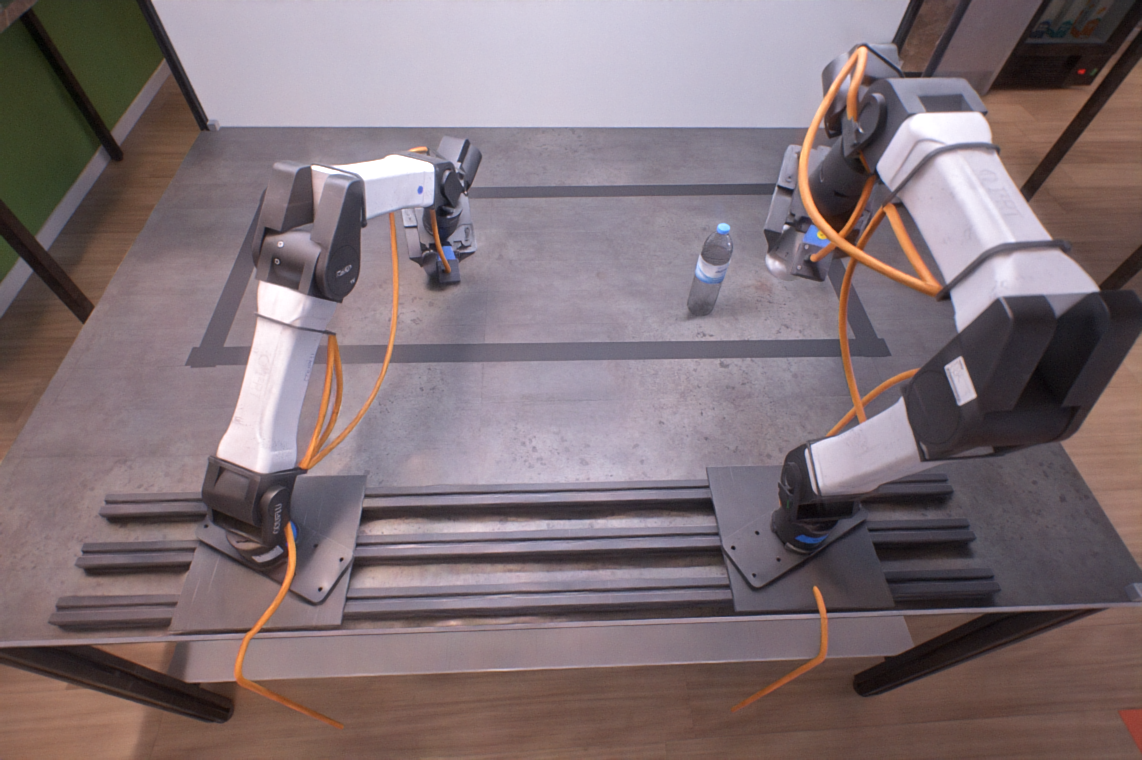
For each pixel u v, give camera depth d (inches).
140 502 30.29
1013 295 14.25
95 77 99.52
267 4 45.56
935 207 17.38
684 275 43.04
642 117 54.22
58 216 89.96
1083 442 72.08
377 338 38.66
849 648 48.32
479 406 35.64
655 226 46.33
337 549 28.23
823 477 24.34
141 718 51.97
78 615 26.71
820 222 19.45
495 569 29.70
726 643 48.30
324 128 53.48
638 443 34.37
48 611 27.91
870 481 22.29
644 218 46.89
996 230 15.59
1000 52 116.48
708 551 30.09
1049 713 54.18
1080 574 30.34
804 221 25.80
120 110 105.47
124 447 33.30
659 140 53.72
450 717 52.67
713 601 28.03
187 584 27.44
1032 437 16.17
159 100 113.85
